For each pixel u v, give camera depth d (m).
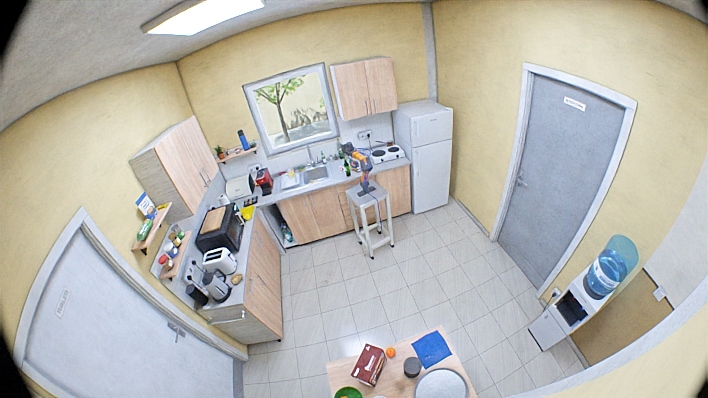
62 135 0.464
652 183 0.621
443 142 2.633
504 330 1.739
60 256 0.395
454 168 3.112
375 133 3.017
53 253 0.348
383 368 1.152
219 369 1.412
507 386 1.309
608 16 0.534
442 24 2.173
